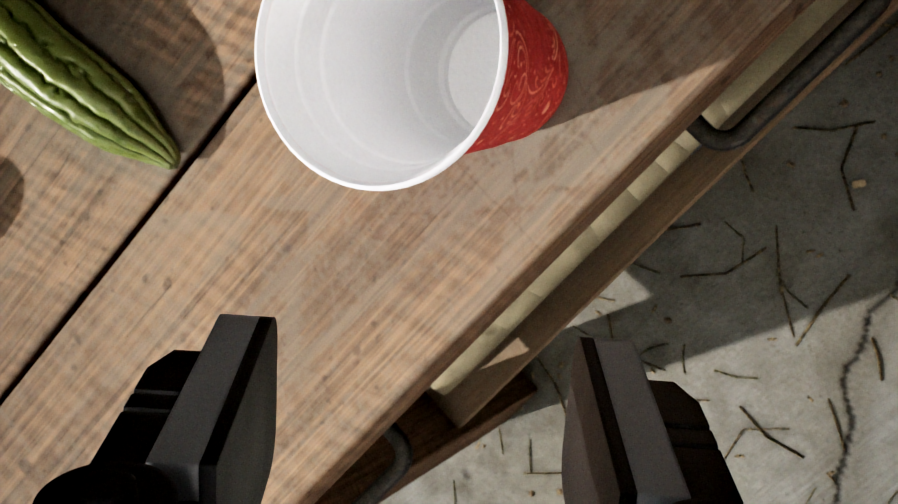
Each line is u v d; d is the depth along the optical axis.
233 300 0.460
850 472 1.179
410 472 1.008
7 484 0.524
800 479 1.201
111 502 0.091
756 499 1.223
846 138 1.153
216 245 0.462
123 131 0.449
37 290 0.506
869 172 1.146
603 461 0.111
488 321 0.435
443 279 0.418
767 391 1.208
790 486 1.206
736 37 0.365
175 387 0.122
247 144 0.451
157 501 0.093
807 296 1.182
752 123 0.499
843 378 1.173
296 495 0.454
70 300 0.498
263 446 0.132
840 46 0.482
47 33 0.452
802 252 1.180
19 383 0.516
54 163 0.495
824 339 1.178
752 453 1.220
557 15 0.390
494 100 0.287
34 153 0.500
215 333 0.127
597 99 0.386
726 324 1.221
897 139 1.133
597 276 1.031
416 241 0.421
